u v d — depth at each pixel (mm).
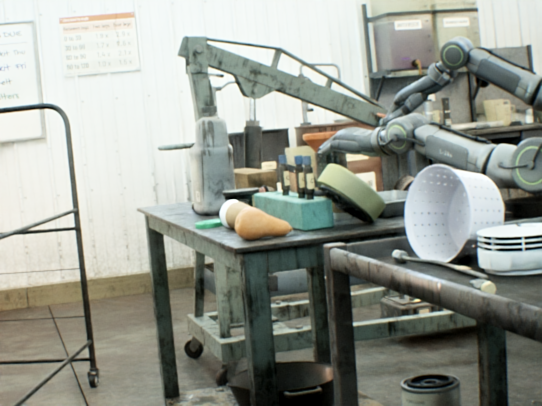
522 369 3879
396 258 1511
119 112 6728
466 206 1519
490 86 7199
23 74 6559
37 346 5355
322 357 3285
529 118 6892
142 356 4885
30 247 6661
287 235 2050
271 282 4424
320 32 6974
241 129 6901
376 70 7073
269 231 2020
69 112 6662
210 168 2639
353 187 2039
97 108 6697
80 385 4421
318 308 3272
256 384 1977
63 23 6598
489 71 2297
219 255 2188
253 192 2490
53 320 6097
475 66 2312
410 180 2506
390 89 7050
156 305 3165
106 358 4915
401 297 4616
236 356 4070
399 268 1297
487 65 2295
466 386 3750
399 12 6675
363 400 2926
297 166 2182
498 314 1029
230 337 4144
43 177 6652
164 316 3172
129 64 6700
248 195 2488
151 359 4802
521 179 1756
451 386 1469
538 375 3761
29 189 6638
